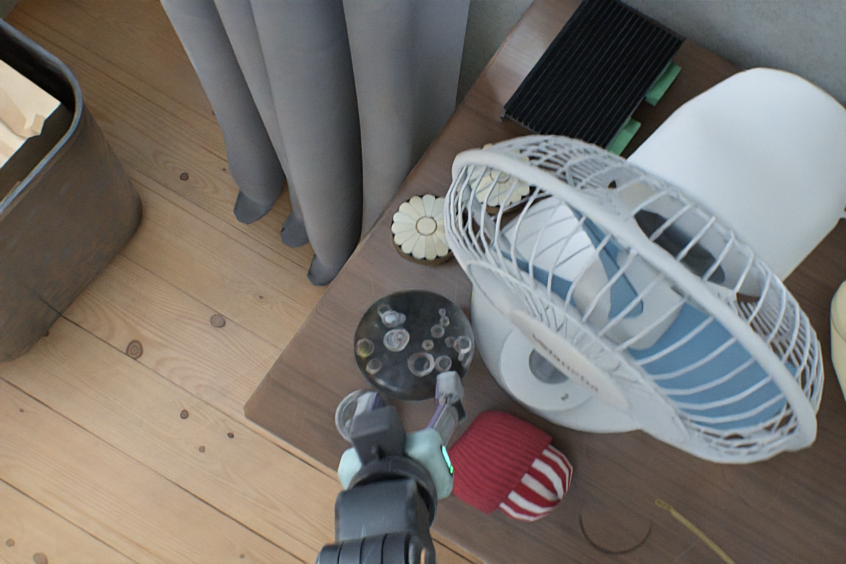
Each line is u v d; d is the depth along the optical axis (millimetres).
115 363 1707
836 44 859
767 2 858
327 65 951
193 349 1712
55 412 1694
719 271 695
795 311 571
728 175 607
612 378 604
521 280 589
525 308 618
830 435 869
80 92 1257
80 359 1707
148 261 1733
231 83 1206
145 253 1735
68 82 1294
